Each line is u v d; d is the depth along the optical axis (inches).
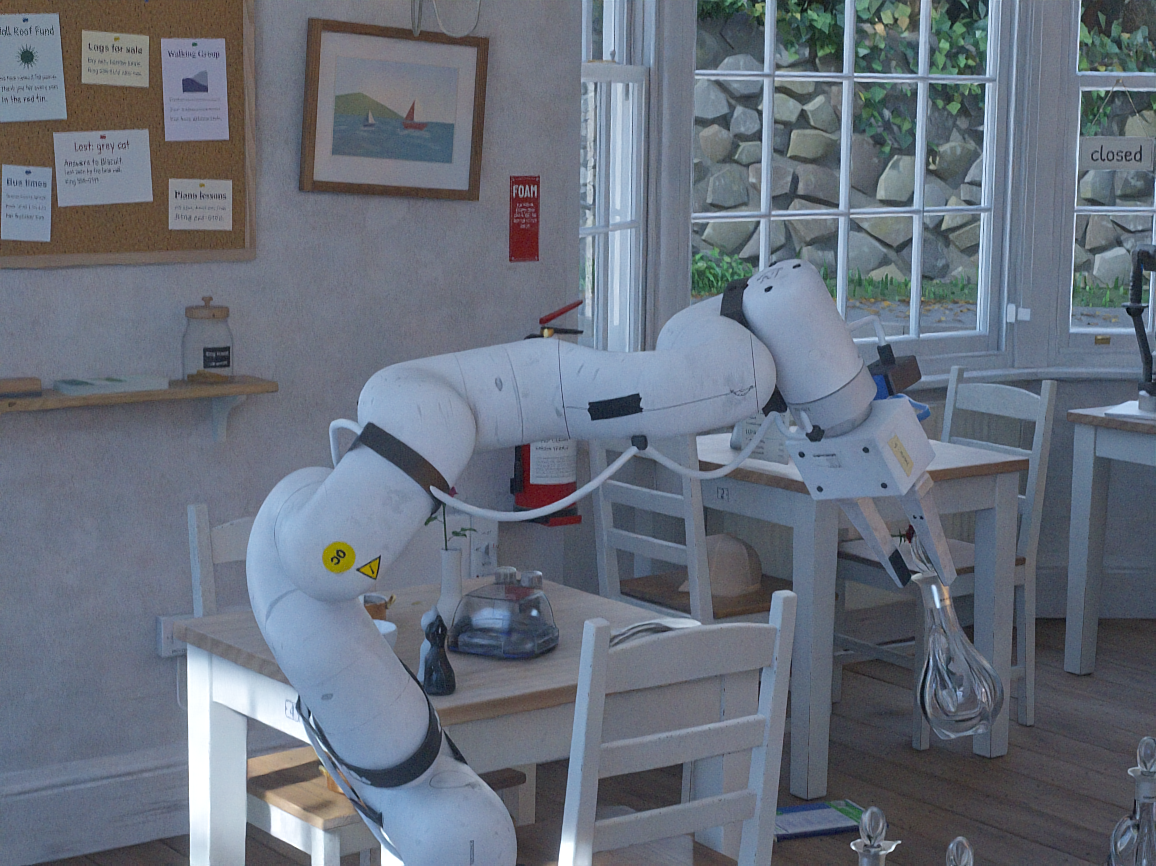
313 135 196.57
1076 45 277.81
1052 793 213.31
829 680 209.37
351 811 147.77
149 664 195.22
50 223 184.06
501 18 207.92
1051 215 277.49
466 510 70.81
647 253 241.49
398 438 70.24
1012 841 199.50
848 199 262.28
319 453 202.47
